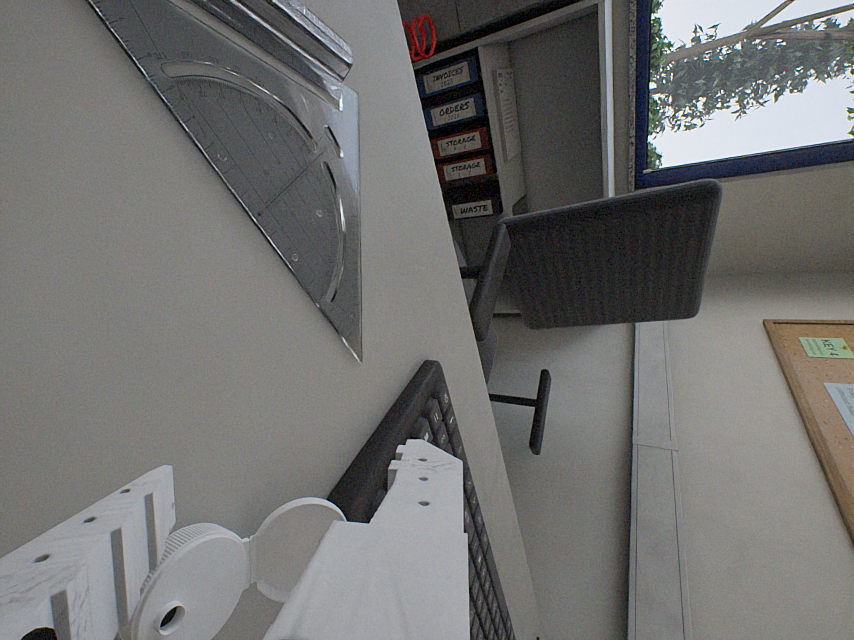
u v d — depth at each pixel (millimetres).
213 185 147
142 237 126
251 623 165
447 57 1305
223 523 153
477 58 1329
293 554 162
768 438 985
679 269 893
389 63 248
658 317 1034
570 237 883
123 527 65
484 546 361
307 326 190
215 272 148
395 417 243
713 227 800
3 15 98
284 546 160
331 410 206
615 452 1065
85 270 113
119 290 121
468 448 376
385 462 220
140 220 126
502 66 1410
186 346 139
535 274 999
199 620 132
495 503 452
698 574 784
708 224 790
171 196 134
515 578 534
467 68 1303
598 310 1060
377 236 239
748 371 1178
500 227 750
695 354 1294
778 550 783
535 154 1635
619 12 1320
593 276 964
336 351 208
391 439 228
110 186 118
